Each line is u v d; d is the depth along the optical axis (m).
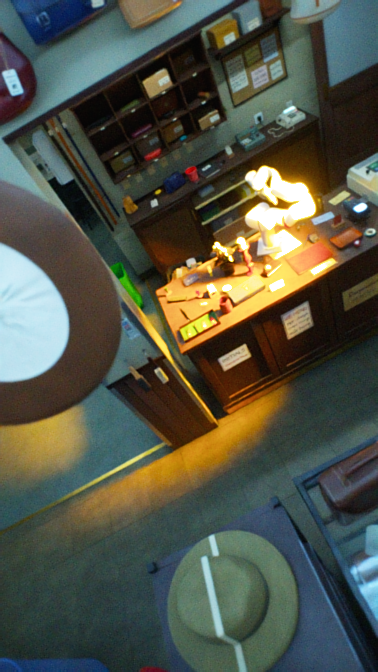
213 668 0.859
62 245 0.435
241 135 3.599
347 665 0.813
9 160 1.341
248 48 3.283
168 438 2.817
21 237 0.414
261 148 3.518
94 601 2.503
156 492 2.805
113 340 0.510
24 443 3.594
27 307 0.456
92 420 3.455
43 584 2.699
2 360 0.472
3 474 3.457
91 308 0.479
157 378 2.346
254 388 2.859
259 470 2.624
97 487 3.014
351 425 2.578
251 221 2.347
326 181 4.324
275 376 2.846
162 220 3.629
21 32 1.138
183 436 2.867
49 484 3.203
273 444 2.700
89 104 3.169
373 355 2.827
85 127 3.252
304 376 2.933
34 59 1.188
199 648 0.894
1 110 1.130
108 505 2.886
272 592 0.908
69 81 1.252
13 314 0.454
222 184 3.782
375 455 0.821
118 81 2.898
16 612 2.650
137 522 2.720
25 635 2.534
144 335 2.079
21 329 0.466
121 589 2.486
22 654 2.469
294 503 2.415
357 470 0.864
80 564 2.689
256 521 1.051
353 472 0.827
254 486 2.571
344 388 2.755
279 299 2.294
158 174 3.737
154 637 2.257
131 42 1.240
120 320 0.502
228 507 2.550
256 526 1.043
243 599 0.834
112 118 3.124
